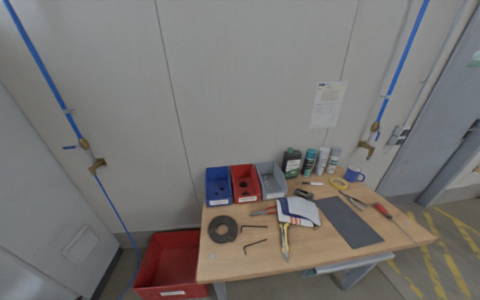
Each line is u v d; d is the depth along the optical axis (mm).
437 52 741
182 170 974
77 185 963
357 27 660
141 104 752
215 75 720
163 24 601
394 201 1554
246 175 1007
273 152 968
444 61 768
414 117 937
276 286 1048
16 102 683
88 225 989
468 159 1198
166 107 773
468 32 691
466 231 1247
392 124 948
